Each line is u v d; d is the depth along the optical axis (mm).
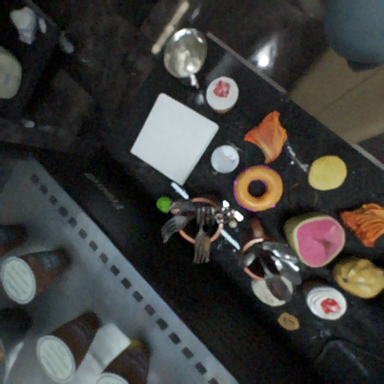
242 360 249
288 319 360
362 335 329
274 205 325
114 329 267
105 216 285
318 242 291
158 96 396
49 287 298
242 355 258
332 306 292
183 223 278
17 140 1440
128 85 1126
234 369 228
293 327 359
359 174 309
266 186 335
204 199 265
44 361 229
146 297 246
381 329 320
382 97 258
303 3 840
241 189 330
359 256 319
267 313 373
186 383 241
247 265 285
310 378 340
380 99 262
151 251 297
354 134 328
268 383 251
